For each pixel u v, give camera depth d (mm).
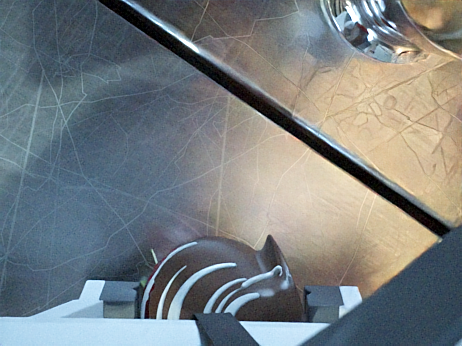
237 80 298
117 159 291
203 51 295
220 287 249
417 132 310
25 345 208
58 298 290
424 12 271
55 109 286
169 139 294
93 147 289
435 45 241
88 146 289
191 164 296
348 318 111
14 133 284
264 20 298
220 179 298
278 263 251
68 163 288
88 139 289
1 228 285
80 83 287
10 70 283
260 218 301
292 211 303
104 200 291
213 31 295
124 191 292
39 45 284
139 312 276
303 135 348
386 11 254
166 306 255
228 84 341
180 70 293
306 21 300
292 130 347
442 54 247
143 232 294
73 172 288
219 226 298
